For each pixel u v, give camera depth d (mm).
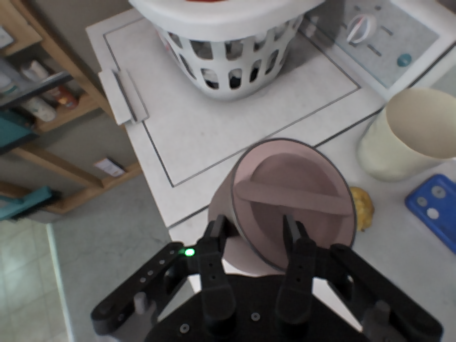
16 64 705
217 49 333
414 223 368
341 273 119
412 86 423
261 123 466
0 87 676
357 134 441
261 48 366
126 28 627
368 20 428
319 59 525
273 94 494
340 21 494
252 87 470
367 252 356
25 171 1070
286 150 196
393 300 86
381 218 375
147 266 113
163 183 431
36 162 972
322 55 530
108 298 93
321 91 488
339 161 422
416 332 73
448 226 358
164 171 441
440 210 369
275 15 257
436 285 331
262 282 101
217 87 484
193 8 252
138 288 98
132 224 1338
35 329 1150
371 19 429
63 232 1349
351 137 439
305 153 202
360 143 406
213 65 373
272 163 206
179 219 401
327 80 499
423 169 324
